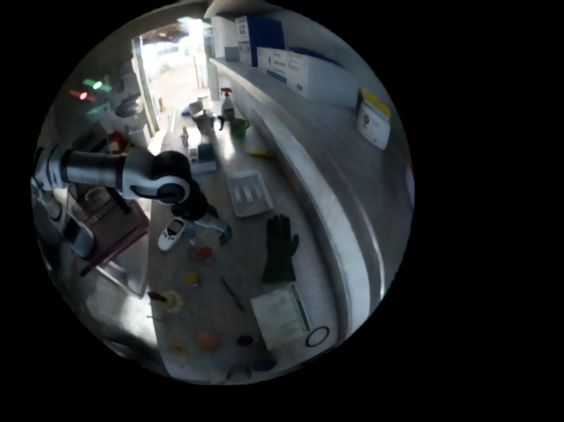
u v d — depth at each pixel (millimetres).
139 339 851
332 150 111
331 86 167
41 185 146
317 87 172
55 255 1305
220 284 470
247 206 643
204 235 585
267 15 320
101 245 606
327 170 112
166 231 579
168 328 367
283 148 727
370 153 109
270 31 274
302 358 221
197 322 387
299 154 591
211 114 798
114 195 616
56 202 302
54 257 1270
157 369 550
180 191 261
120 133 2486
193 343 333
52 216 290
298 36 281
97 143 405
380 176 90
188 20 1315
